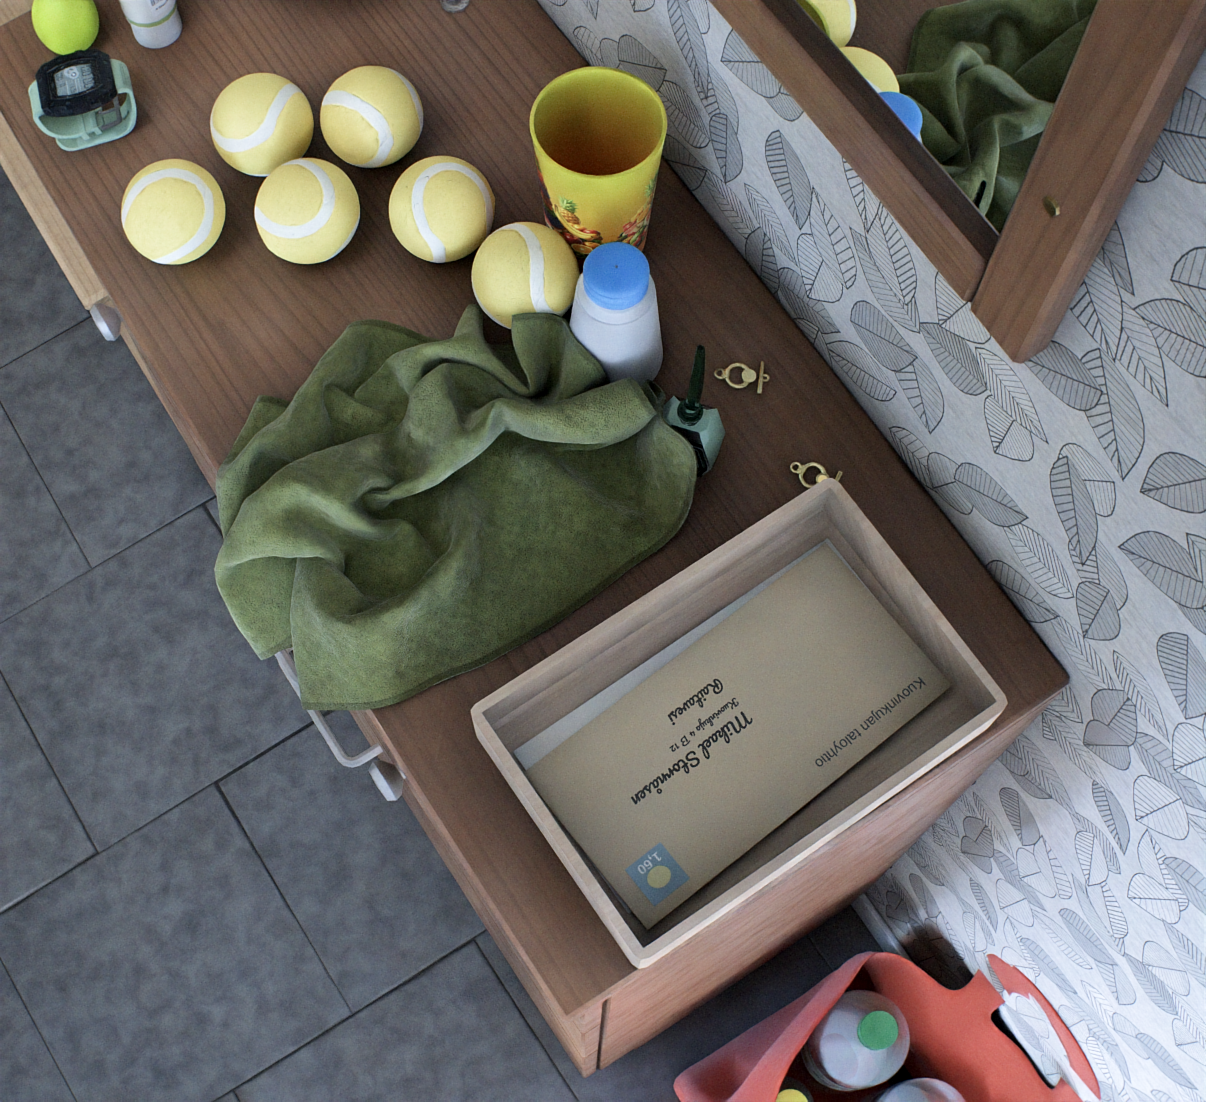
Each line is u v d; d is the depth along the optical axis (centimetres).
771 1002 174.1
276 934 176.0
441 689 97.5
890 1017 141.8
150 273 107.1
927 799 108.9
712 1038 172.7
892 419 101.3
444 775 95.7
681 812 94.0
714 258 107.8
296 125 105.3
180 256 103.8
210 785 181.6
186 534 192.0
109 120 111.1
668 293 106.8
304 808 180.9
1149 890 104.6
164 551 191.2
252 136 104.2
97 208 108.9
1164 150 63.5
